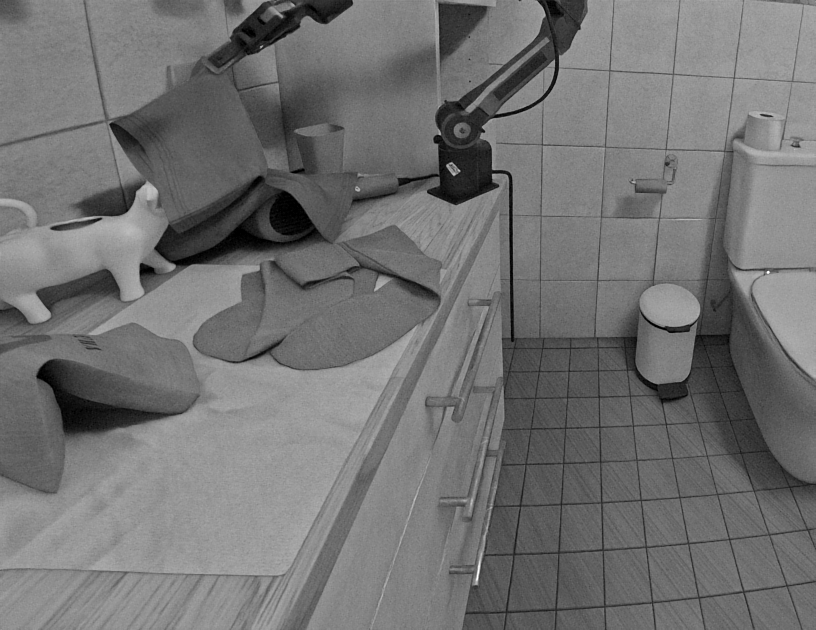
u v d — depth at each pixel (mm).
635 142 1298
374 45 736
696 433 1116
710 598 750
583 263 1377
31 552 173
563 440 1069
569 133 1268
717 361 1382
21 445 192
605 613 718
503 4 1162
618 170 1313
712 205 1378
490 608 707
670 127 1299
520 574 768
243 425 264
